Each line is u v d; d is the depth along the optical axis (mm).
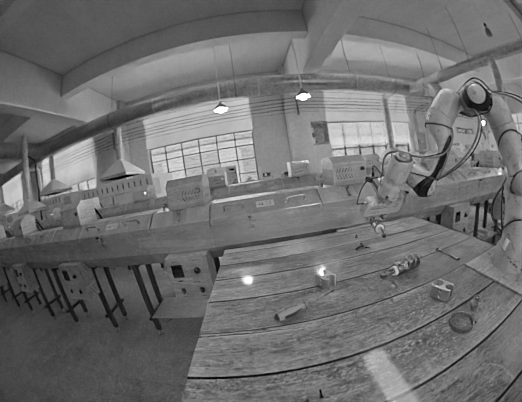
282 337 491
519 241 343
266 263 972
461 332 302
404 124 5907
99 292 1483
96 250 1344
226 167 4729
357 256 877
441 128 520
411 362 301
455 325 335
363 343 407
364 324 471
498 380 122
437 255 692
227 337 513
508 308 263
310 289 700
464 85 391
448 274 546
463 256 609
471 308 349
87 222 1490
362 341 415
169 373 1147
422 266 655
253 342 485
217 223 1357
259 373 380
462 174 1467
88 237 1322
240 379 367
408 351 334
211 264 1411
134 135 5529
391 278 646
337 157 1469
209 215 1391
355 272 749
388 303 524
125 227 1359
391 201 758
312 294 667
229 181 4780
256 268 934
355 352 387
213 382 359
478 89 345
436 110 517
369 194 1390
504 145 356
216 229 1363
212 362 422
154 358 1287
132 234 1339
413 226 1074
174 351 1386
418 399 207
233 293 746
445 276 543
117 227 1364
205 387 344
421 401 200
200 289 1330
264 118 5686
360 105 5695
